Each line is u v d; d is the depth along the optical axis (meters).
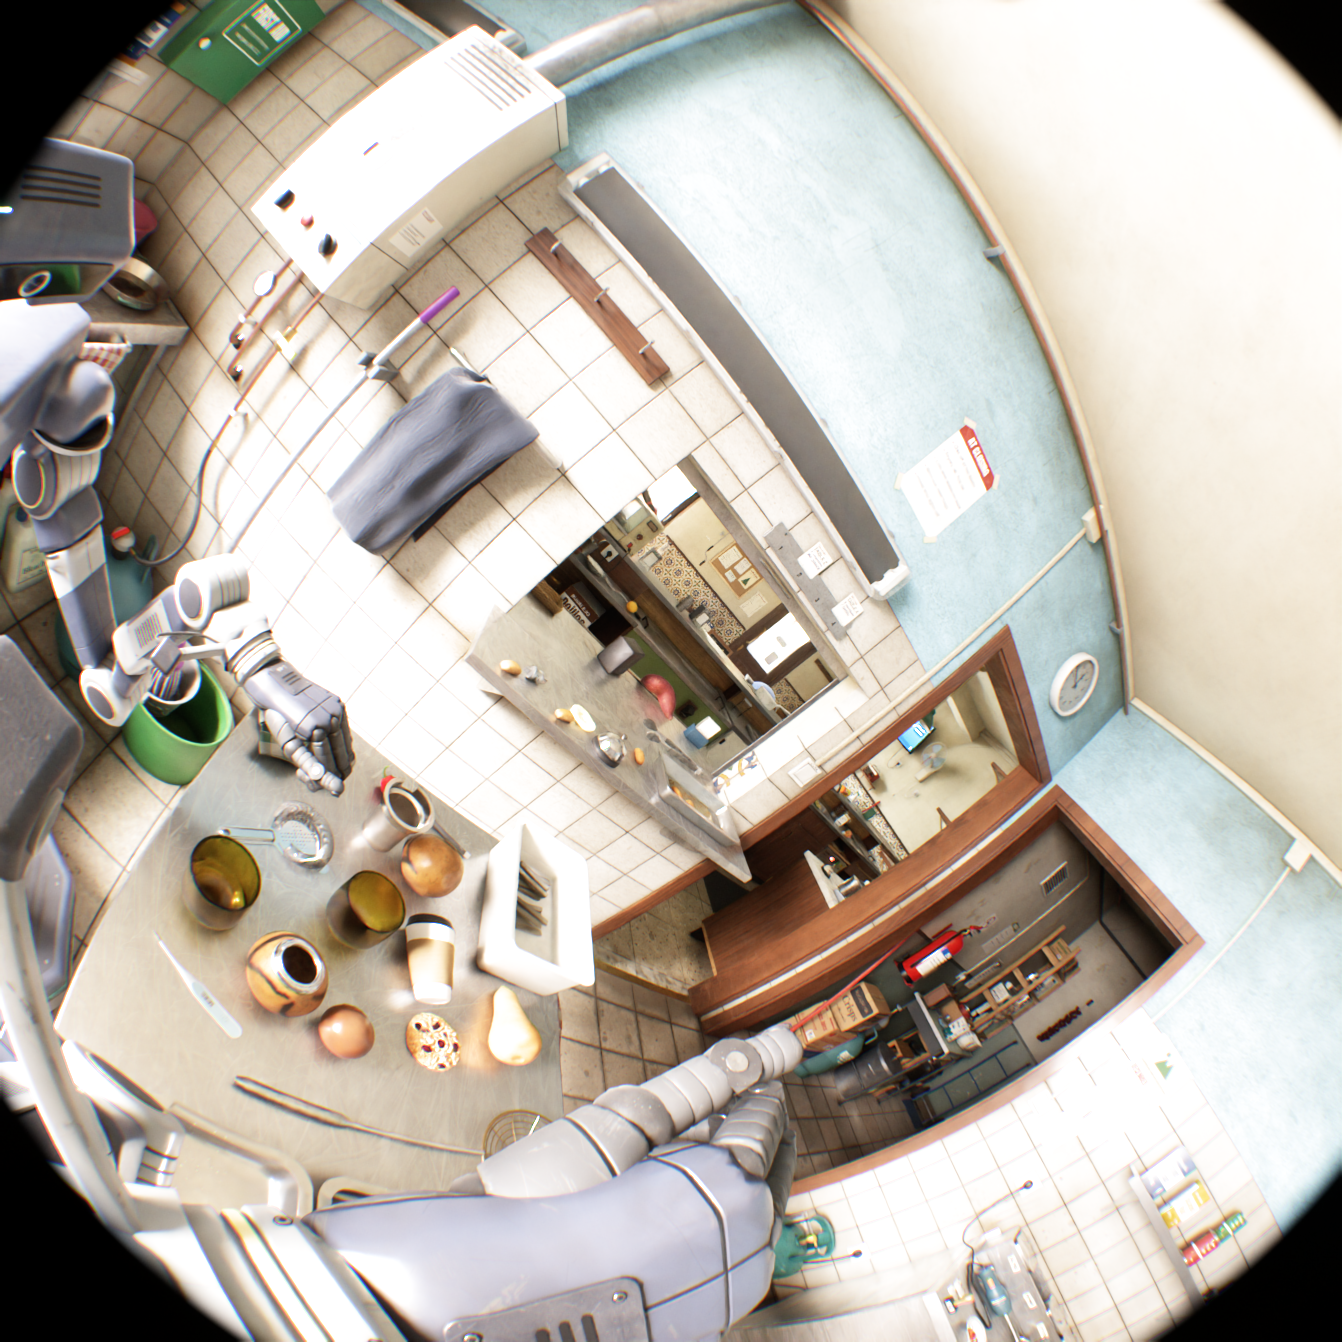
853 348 1.061
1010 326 1.081
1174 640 1.391
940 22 0.429
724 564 7.058
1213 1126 0.476
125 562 0.692
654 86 0.681
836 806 4.850
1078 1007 2.936
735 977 2.260
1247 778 1.193
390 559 1.062
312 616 1.067
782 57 0.662
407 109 0.466
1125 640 1.680
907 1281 0.566
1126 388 0.970
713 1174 0.071
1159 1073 0.798
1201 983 0.912
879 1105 2.774
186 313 0.629
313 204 0.510
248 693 0.351
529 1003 0.596
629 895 1.693
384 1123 0.291
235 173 0.489
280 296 0.682
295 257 0.552
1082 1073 1.018
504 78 0.481
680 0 0.457
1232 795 1.244
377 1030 0.379
